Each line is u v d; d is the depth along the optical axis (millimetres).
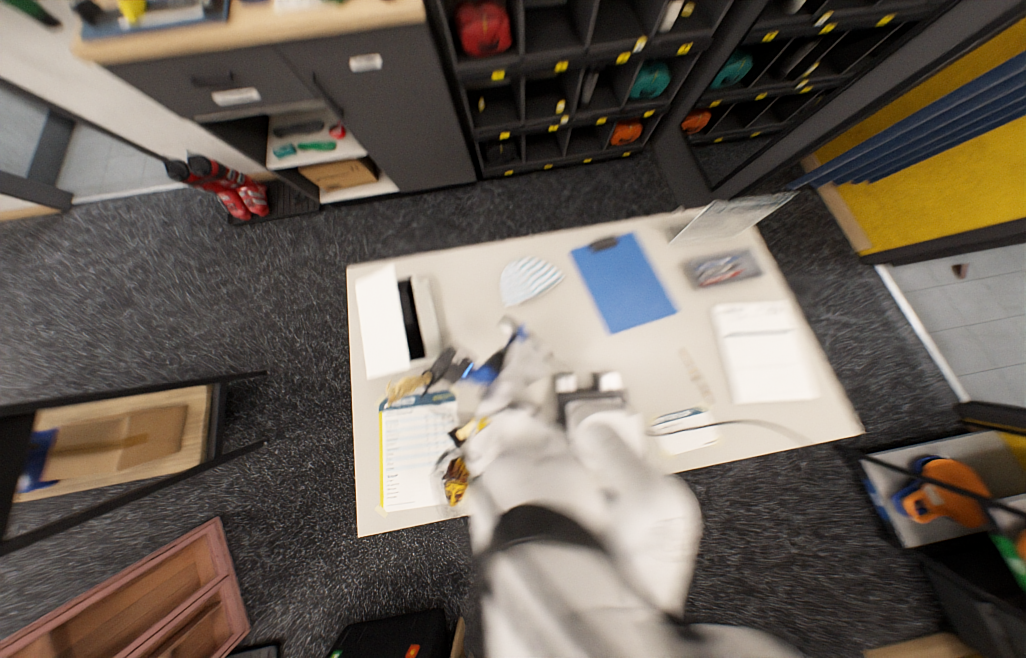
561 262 651
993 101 826
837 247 1440
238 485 1162
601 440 384
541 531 129
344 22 686
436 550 1089
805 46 755
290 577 1070
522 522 136
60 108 1041
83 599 781
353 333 608
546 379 576
